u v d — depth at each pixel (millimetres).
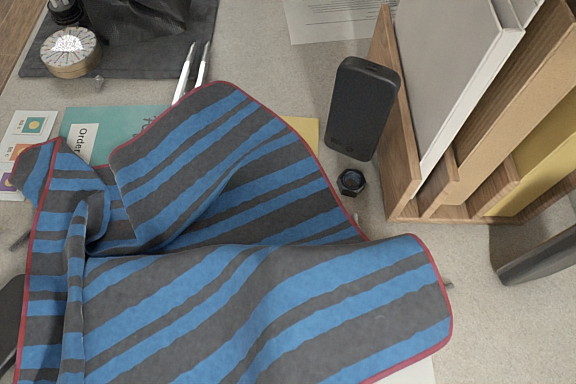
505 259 350
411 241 270
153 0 474
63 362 269
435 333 239
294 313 245
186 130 412
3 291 334
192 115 421
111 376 271
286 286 255
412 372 227
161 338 283
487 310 329
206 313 288
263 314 254
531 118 255
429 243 360
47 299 327
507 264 320
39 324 318
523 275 304
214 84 458
